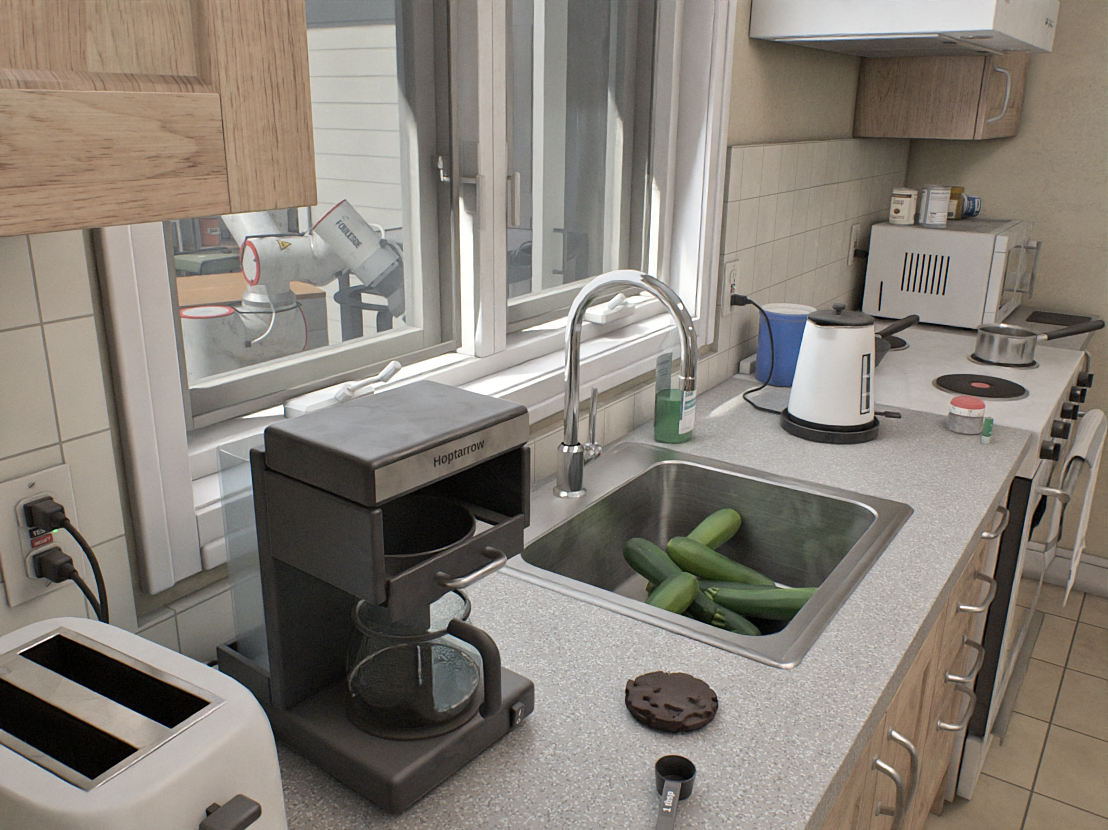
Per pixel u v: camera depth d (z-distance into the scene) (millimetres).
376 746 810
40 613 843
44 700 628
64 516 793
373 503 699
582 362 1578
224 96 547
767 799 818
